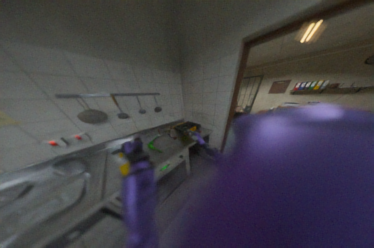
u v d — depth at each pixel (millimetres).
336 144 58
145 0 683
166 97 1120
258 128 91
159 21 795
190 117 1396
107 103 722
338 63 2101
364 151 50
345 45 1965
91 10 527
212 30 684
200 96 1057
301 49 2104
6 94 434
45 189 460
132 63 754
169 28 876
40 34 445
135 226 246
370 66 1870
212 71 819
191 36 830
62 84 539
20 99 462
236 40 604
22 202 404
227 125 1035
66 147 638
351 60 1983
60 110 565
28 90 470
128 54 716
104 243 486
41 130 539
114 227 500
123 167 562
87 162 603
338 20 1257
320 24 1318
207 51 778
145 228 252
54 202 396
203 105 1082
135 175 326
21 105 470
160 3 757
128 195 286
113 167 580
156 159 635
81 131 666
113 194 416
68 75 544
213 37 699
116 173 532
